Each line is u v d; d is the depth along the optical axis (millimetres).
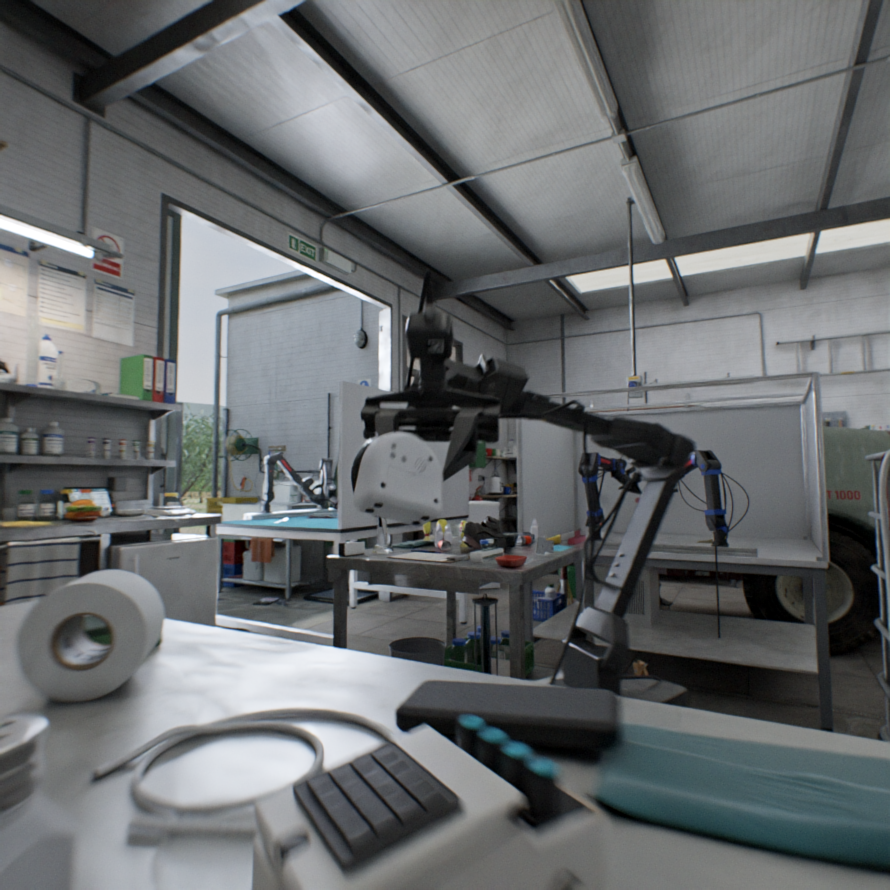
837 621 3414
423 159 3586
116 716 431
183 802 304
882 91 3157
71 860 191
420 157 3564
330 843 194
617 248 5268
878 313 5752
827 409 5911
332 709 442
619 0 2550
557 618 3429
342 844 193
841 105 3180
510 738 373
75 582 471
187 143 3370
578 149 3693
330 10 2596
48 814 188
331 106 3258
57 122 2732
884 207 4093
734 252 5455
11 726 188
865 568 3354
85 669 462
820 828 272
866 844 260
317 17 2635
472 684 439
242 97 3178
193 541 2617
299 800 223
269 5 2256
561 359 7302
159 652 594
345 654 583
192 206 3384
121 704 454
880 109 3310
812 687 2910
